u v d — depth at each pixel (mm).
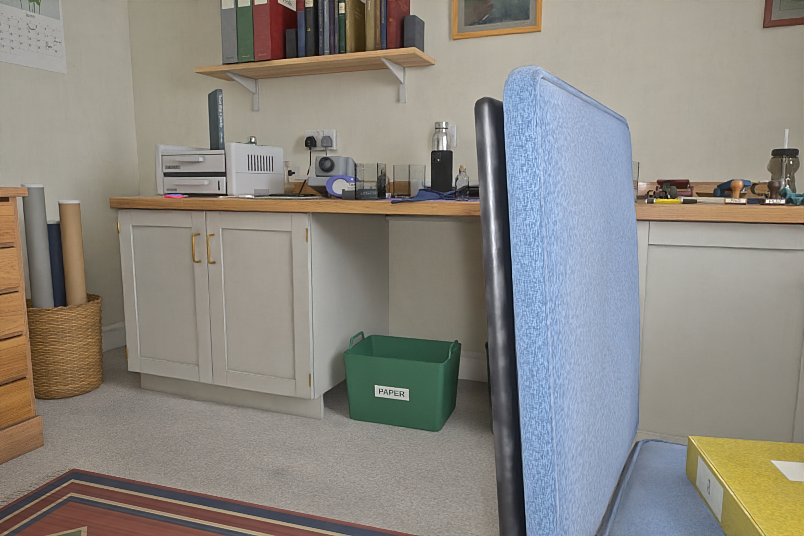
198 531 1353
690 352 1483
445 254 2396
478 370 2392
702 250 1442
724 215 1381
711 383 1474
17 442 1721
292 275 1904
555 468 442
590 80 2100
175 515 1418
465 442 1831
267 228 1909
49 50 2477
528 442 444
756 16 1888
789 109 1887
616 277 639
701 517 598
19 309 1696
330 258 1999
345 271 2109
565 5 2099
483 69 2239
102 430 1916
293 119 2580
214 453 1753
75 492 1523
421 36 2193
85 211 2687
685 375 1494
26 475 1619
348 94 2465
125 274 2174
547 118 425
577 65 2110
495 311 460
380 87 2407
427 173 2379
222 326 2033
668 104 2016
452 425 1960
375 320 2384
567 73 2127
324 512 1439
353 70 2404
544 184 426
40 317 2125
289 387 1959
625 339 653
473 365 2397
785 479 584
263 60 2326
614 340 612
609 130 601
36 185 2122
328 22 2222
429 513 1435
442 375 1869
